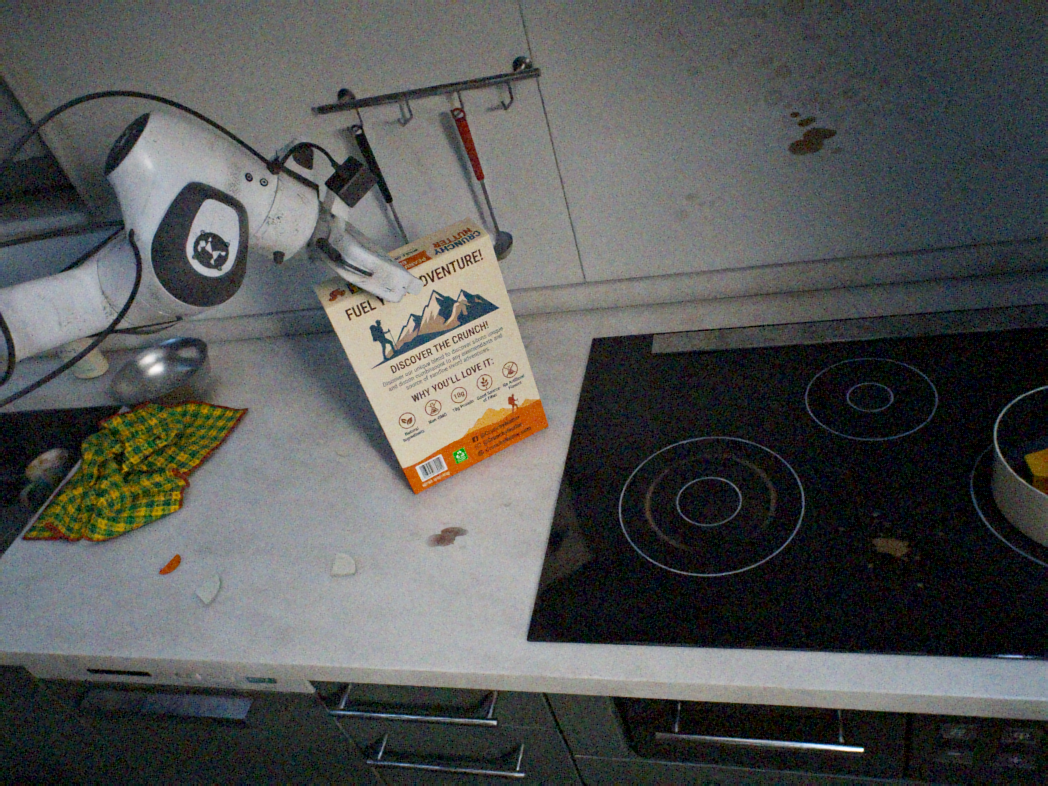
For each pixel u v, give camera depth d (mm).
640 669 834
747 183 1147
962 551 842
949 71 1005
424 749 1089
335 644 948
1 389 1593
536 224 1253
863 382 1054
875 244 1173
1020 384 990
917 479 922
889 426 989
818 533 899
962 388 1007
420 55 1113
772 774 957
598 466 1054
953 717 810
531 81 1108
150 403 1296
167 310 762
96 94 673
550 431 1132
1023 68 988
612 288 1290
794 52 1023
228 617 1017
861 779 926
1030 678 738
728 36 1025
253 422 1314
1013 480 812
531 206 1234
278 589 1032
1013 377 1001
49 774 1441
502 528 1020
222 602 1038
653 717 921
